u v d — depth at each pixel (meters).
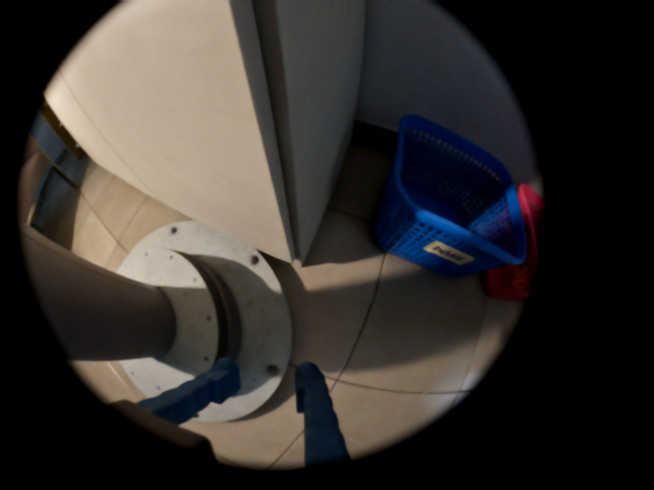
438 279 0.362
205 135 0.124
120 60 0.076
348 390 0.269
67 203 0.735
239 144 0.118
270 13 0.053
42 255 0.075
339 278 0.411
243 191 0.176
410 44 0.269
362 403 0.243
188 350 0.238
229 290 0.374
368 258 0.425
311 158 0.181
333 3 0.091
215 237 0.447
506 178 0.243
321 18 0.086
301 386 0.089
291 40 0.070
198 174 0.189
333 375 0.296
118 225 0.566
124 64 0.079
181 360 0.227
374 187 0.524
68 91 0.142
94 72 0.091
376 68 0.379
